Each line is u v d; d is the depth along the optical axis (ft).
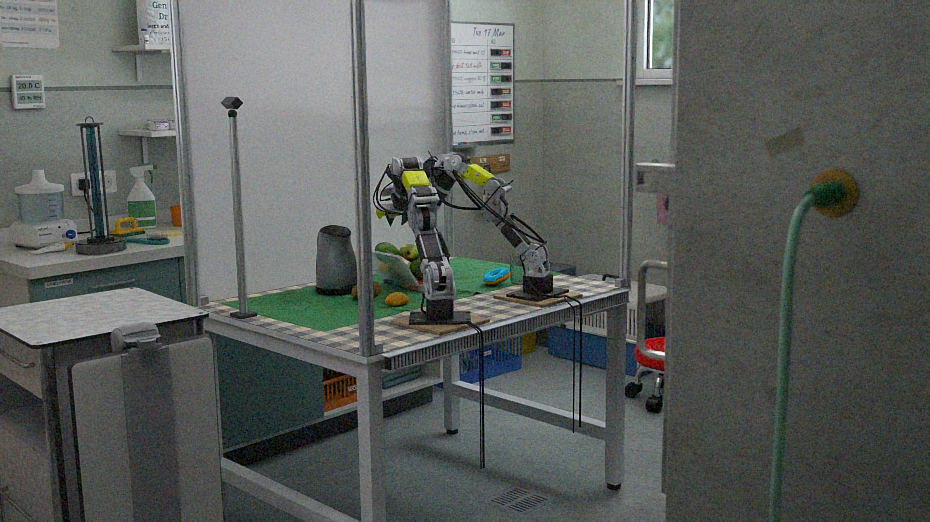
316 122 11.201
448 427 13.234
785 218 3.220
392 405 14.006
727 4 3.253
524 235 10.441
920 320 2.966
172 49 9.786
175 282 10.988
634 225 17.037
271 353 12.069
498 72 17.012
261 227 10.836
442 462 12.278
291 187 11.060
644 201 16.825
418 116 12.323
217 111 10.268
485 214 10.389
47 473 7.464
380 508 8.670
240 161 10.541
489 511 10.869
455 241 16.793
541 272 10.375
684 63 3.395
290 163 11.011
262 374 12.007
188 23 9.909
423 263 9.380
